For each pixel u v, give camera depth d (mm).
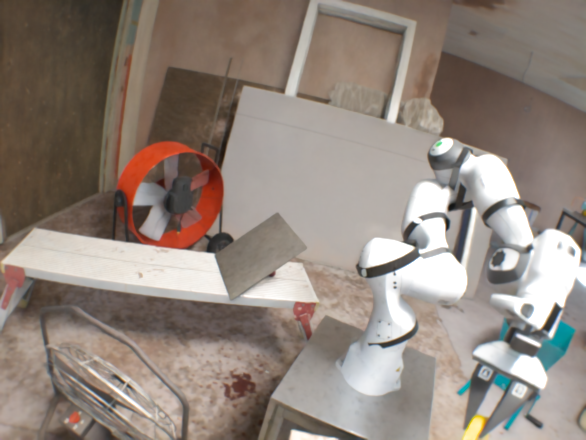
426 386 897
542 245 521
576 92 3933
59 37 1888
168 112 3116
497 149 5230
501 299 491
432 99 5109
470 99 5037
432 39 2795
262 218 2730
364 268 777
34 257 1114
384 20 2626
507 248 580
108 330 760
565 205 5370
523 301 462
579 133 4947
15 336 1261
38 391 1071
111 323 1565
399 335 786
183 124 3123
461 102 5070
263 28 2908
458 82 4978
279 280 1438
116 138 2978
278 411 771
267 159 2706
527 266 529
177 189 1993
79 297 1658
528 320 461
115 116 2858
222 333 1734
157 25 2960
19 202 1959
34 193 2097
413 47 2838
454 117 5156
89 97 2444
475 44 3830
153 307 1775
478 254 2698
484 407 1548
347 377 868
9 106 1667
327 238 2724
